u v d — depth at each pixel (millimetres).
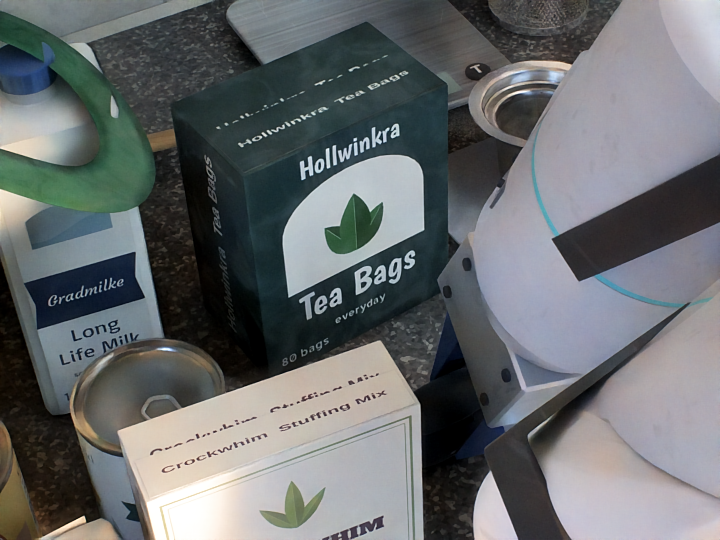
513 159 565
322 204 736
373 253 783
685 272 483
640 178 455
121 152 650
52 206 686
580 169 480
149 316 758
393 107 727
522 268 535
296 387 577
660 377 353
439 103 744
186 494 544
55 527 728
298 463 560
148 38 1047
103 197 613
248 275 747
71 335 744
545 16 1046
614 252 483
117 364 698
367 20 1021
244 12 1035
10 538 630
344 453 568
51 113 669
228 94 741
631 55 440
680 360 346
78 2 1033
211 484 546
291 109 728
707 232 459
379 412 565
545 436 390
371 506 598
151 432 563
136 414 674
